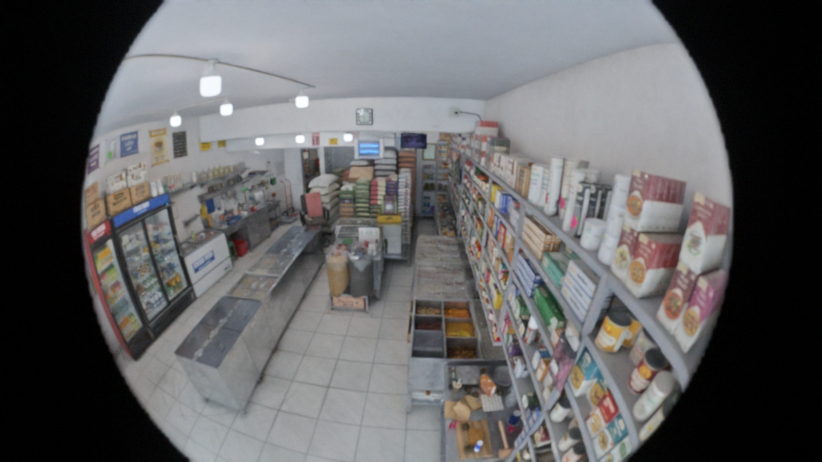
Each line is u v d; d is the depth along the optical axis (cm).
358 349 329.4
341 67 188.8
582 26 76.0
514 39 110.6
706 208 33.6
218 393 198.6
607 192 93.4
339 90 316.7
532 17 80.8
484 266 268.6
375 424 225.9
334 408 240.7
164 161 356.1
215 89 121.4
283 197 839.0
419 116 414.8
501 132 318.2
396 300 437.0
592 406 70.5
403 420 231.9
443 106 407.0
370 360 312.3
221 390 195.7
